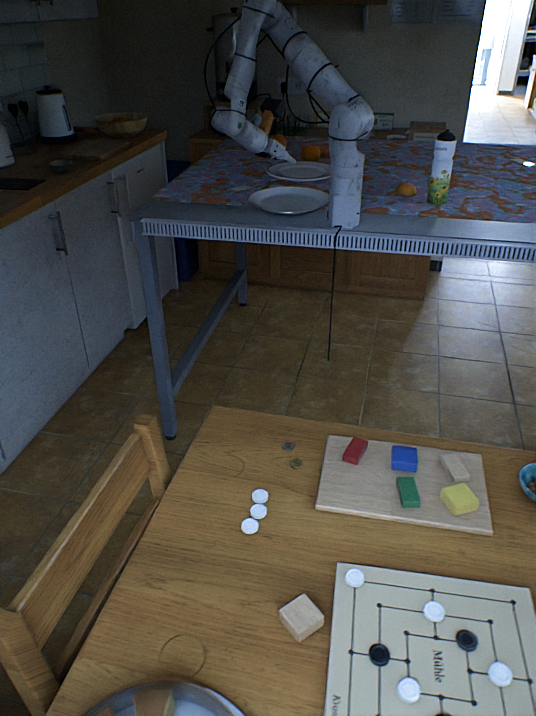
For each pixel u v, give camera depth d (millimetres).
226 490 1016
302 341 2887
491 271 3592
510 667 734
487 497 982
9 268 1909
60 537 801
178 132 3529
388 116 3097
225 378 2615
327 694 708
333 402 2454
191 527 946
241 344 2867
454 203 1832
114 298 2650
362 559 890
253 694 720
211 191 1965
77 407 2439
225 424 1172
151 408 2429
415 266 3101
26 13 2229
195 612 816
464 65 2979
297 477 1042
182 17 3182
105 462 2150
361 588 833
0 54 2565
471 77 3000
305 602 801
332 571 872
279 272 3308
